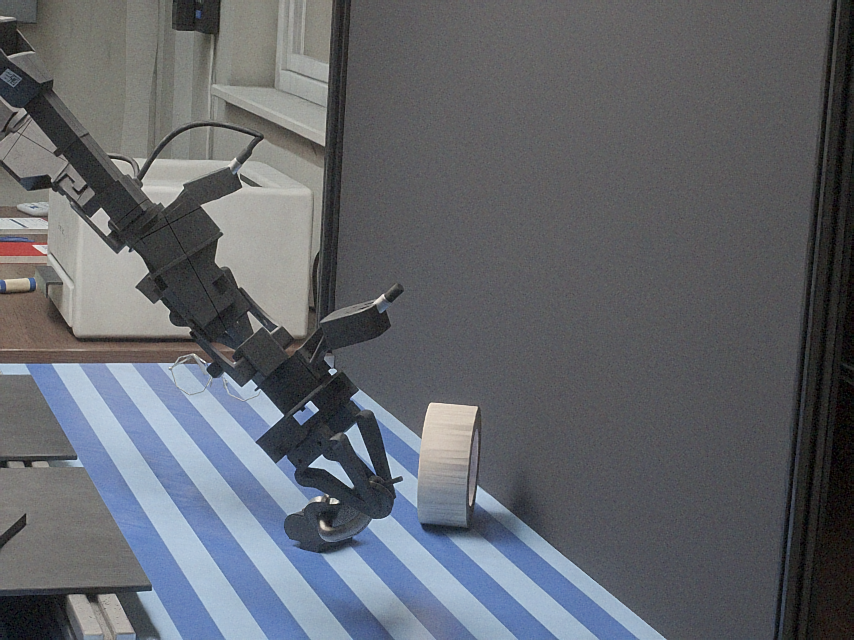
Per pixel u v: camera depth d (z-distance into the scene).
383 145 2.626
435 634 1.784
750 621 1.654
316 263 3.179
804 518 1.551
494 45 2.233
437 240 2.417
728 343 1.694
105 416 2.490
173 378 2.631
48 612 1.778
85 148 1.755
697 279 1.750
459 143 2.343
